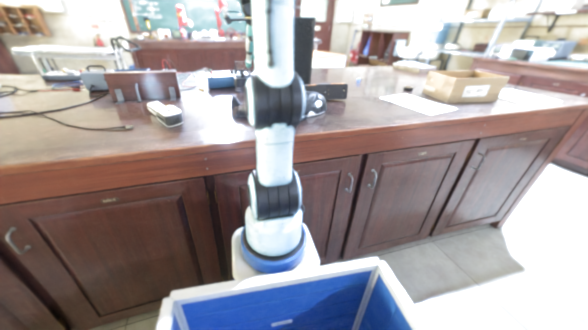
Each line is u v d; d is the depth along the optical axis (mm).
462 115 1050
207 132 837
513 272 1404
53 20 4885
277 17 409
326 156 926
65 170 681
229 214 931
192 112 1010
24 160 655
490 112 1090
